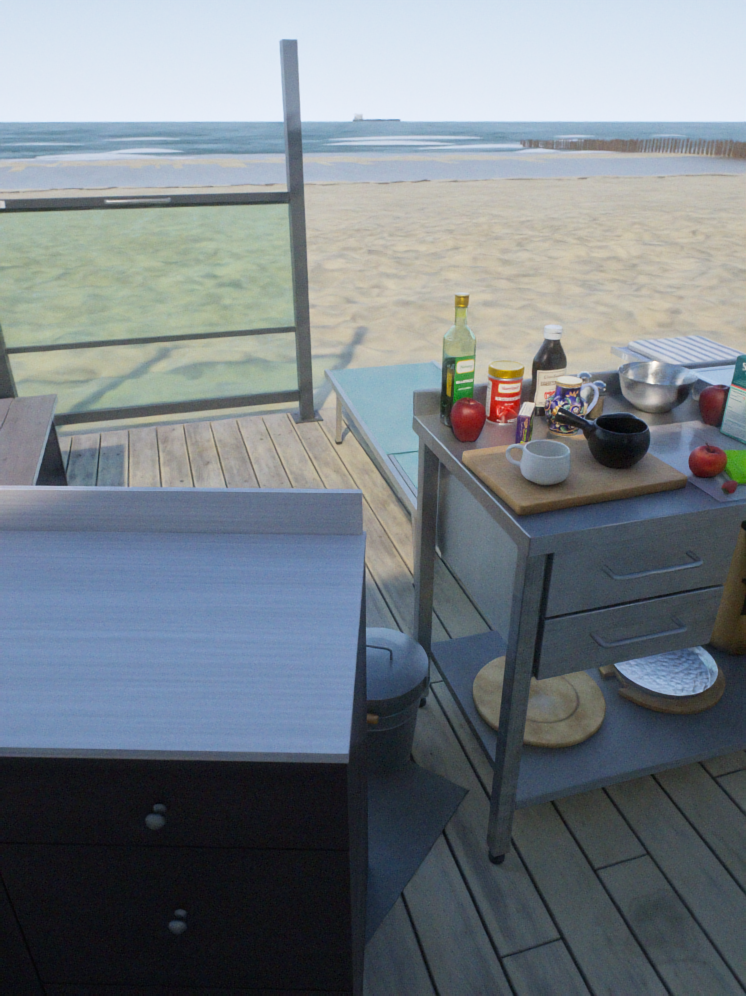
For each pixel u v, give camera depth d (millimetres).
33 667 935
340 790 841
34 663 942
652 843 1701
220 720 853
